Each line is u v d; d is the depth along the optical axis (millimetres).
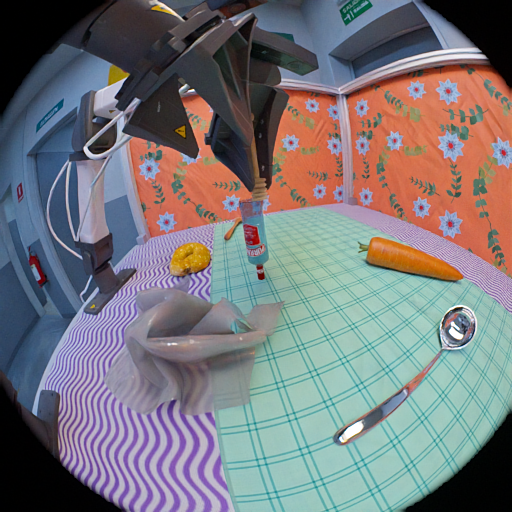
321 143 726
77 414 62
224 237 540
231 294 308
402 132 420
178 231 741
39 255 884
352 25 336
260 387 153
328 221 615
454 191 303
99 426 67
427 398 83
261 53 100
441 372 99
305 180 789
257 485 52
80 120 132
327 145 736
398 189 542
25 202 592
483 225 220
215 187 710
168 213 701
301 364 173
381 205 660
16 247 830
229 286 331
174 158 612
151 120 101
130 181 563
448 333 134
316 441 89
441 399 71
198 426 109
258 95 146
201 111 554
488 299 134
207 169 669
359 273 313
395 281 270
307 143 714
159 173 620
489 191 173
